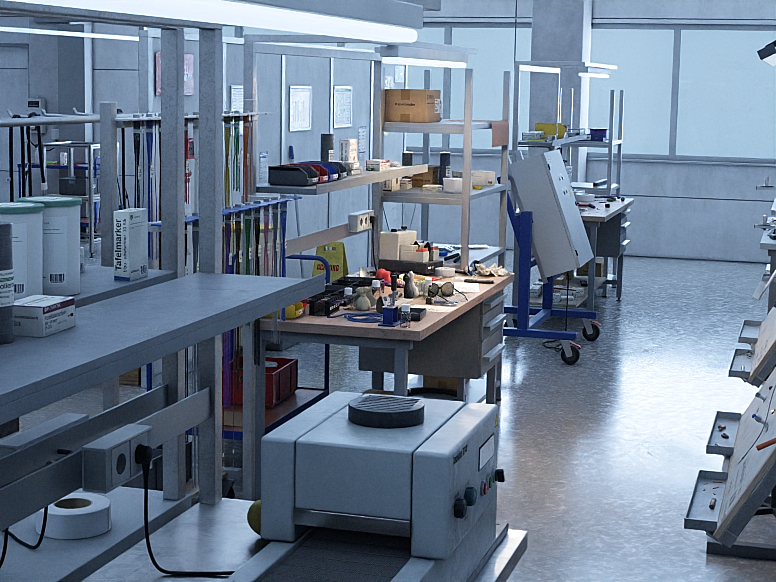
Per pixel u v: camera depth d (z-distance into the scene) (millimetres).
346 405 2701
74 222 2695
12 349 2167
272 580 2306
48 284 2679
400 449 2375
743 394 8463
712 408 8079
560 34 14641
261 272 9045
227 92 9202
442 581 2441
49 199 2696
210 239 3059
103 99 16867
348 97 11591
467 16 15454
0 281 2187
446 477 2354
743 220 14893
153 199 8252
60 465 2485
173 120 3047
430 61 6081
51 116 5376
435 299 6190
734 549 5515
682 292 12647
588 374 8976
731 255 14978
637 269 14185
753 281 13457
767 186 7522
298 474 2431
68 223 2681
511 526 5857
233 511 3100
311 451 2418
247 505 3146
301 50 5984
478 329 6677
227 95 9205
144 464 2663
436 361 6759
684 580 5242
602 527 5863
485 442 2614
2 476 2492
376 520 2396
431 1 2809
